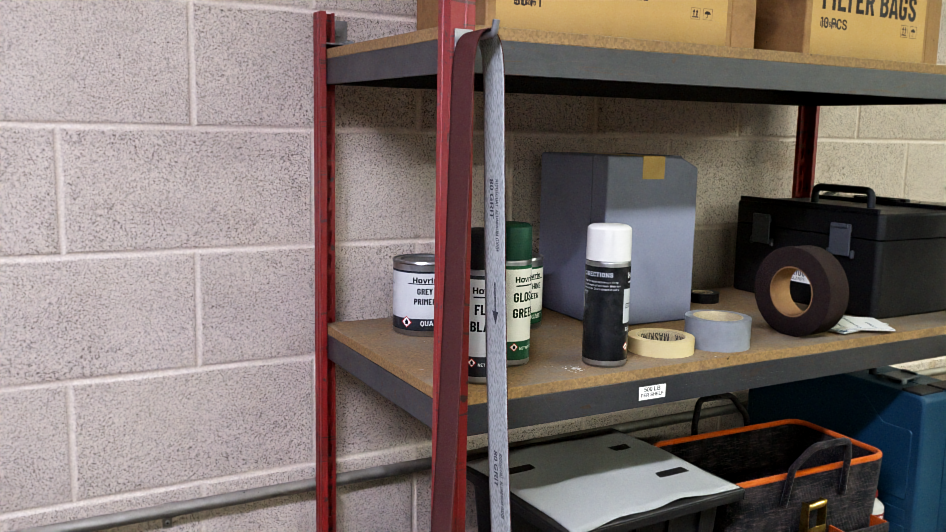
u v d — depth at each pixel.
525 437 1.871
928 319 1.697
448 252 1.071
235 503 1.550
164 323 1.480
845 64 1.416
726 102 1.929
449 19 1.061
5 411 1.381
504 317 1.075
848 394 1.821
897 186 2.345
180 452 1.523
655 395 1.316
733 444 1.719
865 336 1.541
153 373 1.485
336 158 1.584
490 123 1.066
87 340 1.425
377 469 1.681
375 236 1.642
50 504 1.433
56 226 1.380
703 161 2.005
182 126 1.453
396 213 1.656
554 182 1.670
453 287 1.062
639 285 1.583
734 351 1.408
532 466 1.465
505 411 1.094
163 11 1.411
